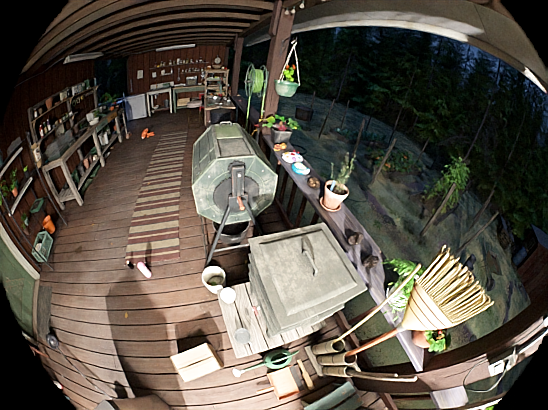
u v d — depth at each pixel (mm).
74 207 1465
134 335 836
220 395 705
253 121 2309
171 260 1474
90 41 600
